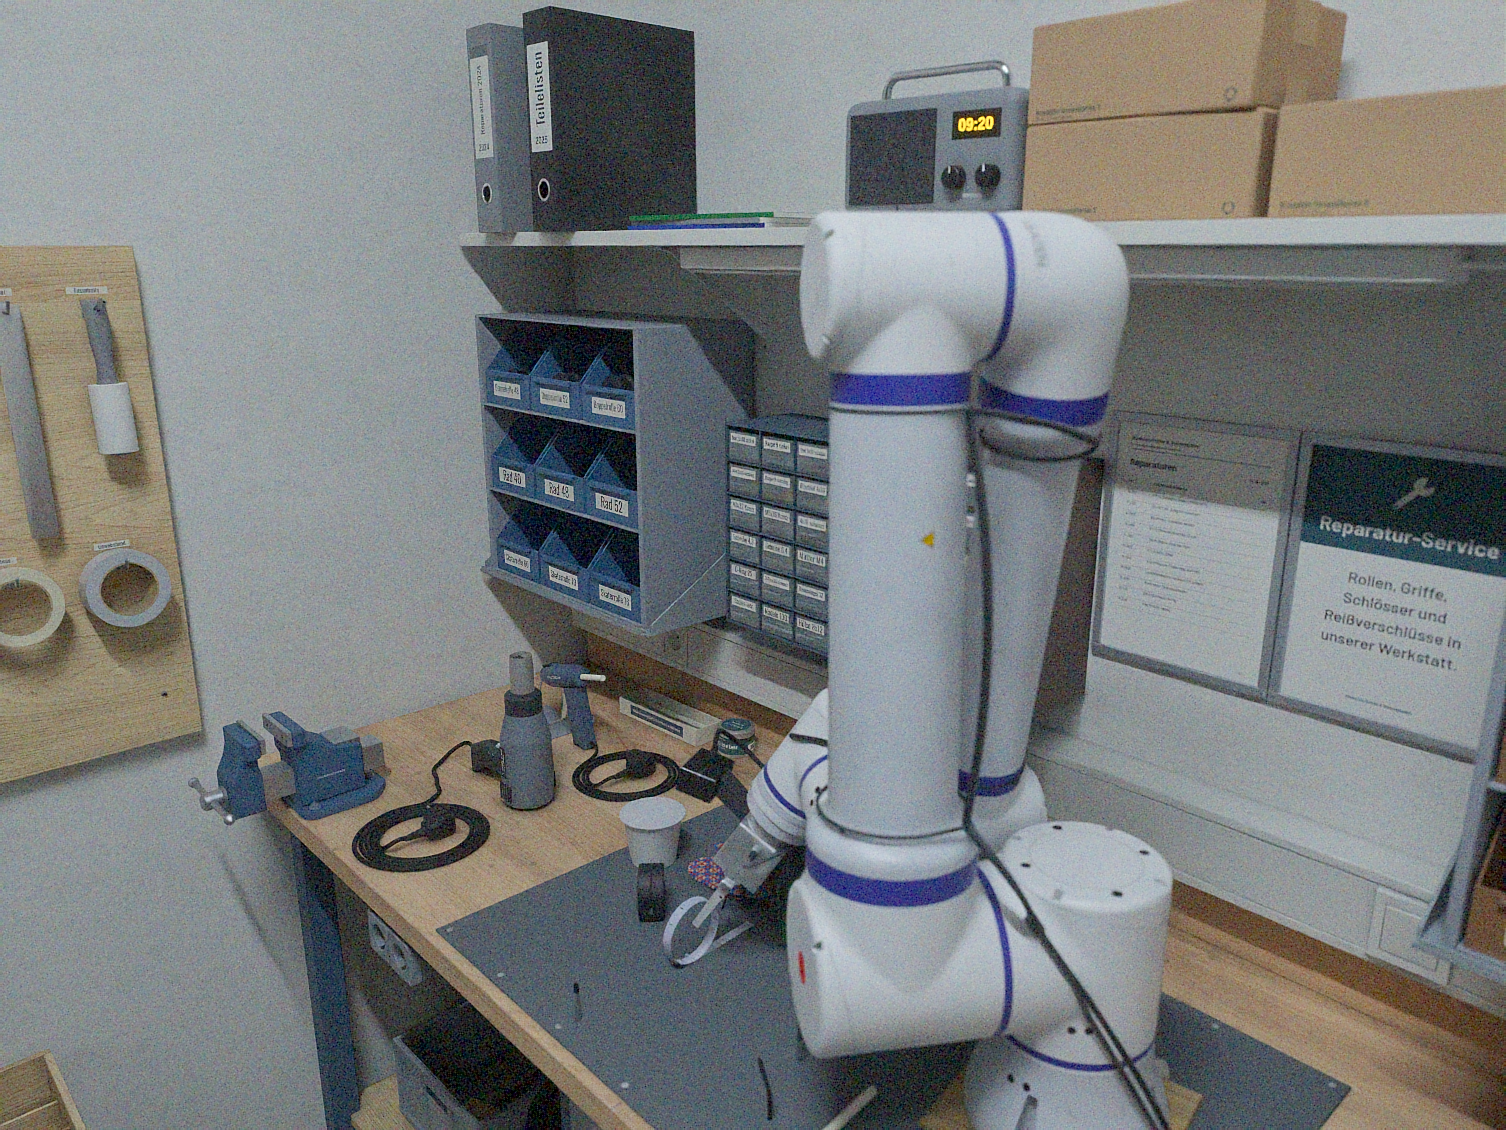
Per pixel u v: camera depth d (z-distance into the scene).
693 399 1.798
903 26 1.542
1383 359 1.177
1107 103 1.127
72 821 1.789
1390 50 1.120
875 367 0.881
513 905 1.505
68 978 1.833
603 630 2.254
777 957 1.395
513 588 2.268
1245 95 1.024
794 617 1.709
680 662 2.077
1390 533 1.199
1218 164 1.060
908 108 1.366
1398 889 1.197
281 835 2.034
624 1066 1.209
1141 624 1.437
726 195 1.861
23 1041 1.805
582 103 1.715
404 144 1.937
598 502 1.867
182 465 1.796
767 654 1.892
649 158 1.824
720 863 1.333
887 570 0.913
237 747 1.671
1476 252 1.098
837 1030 0.970
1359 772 1.273
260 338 1.839
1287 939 1.351
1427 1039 1.251
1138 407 1.390
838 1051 0.989
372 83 1.880
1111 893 1.006
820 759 1.215
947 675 0.947
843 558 0.935
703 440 1.830
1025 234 0.882
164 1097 1.982
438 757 1.952
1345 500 1.226
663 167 1.848
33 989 1.799
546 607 2.332
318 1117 2.203
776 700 1.897
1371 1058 1.228
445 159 1.993
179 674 1.824
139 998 1.918
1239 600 1.335
